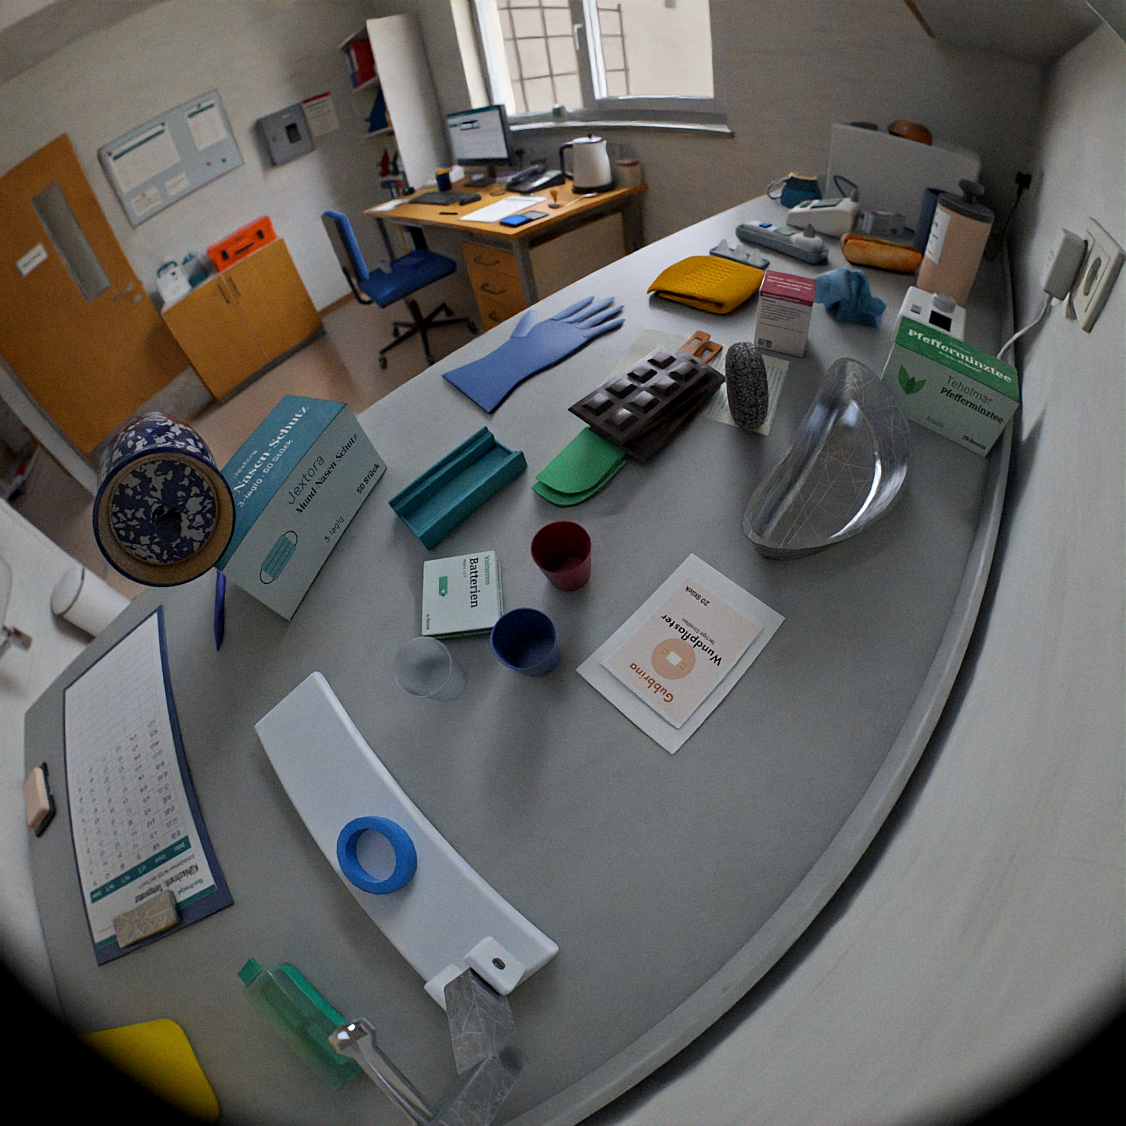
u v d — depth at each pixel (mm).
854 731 206
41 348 1217
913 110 759
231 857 157
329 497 340
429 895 153
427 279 1884
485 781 216
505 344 528
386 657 279
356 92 2100
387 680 266
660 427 388
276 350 2376
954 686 206
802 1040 54
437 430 441
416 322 2182
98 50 763
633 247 1791
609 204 1567
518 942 134
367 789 200
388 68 1763
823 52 815
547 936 144
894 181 696
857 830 147
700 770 210
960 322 403
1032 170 503
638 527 336
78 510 1795
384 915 141
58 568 1033
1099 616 100
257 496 282
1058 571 154
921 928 71
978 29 369
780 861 160
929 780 155
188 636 288
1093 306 190
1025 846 62
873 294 547
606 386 405
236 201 1977
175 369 2018
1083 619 111
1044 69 413
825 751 202
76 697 219
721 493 348
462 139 1888
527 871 175
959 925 58
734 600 283
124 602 1183
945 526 289
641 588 301
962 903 66
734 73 1051
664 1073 70
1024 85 481
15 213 798
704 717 232
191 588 327
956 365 310
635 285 606
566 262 1625
